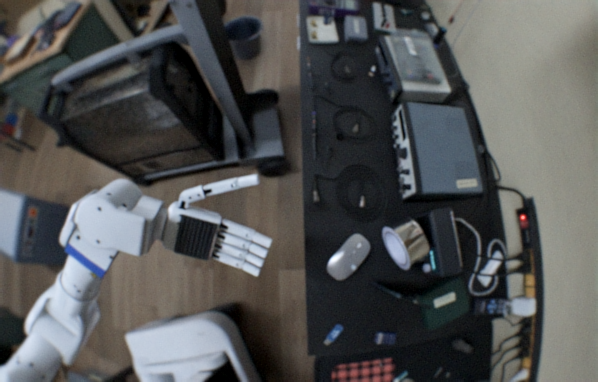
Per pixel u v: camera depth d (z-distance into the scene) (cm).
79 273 26.8
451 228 45.7
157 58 60.6
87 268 26.9
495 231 53.4
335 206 55.0
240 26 160.3
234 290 119.7
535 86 41.4
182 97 85.8
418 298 47.5
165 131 87.8
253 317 115.5
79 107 64.8
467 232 53.3
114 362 98.6
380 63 66.9
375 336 45.8
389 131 61.4
